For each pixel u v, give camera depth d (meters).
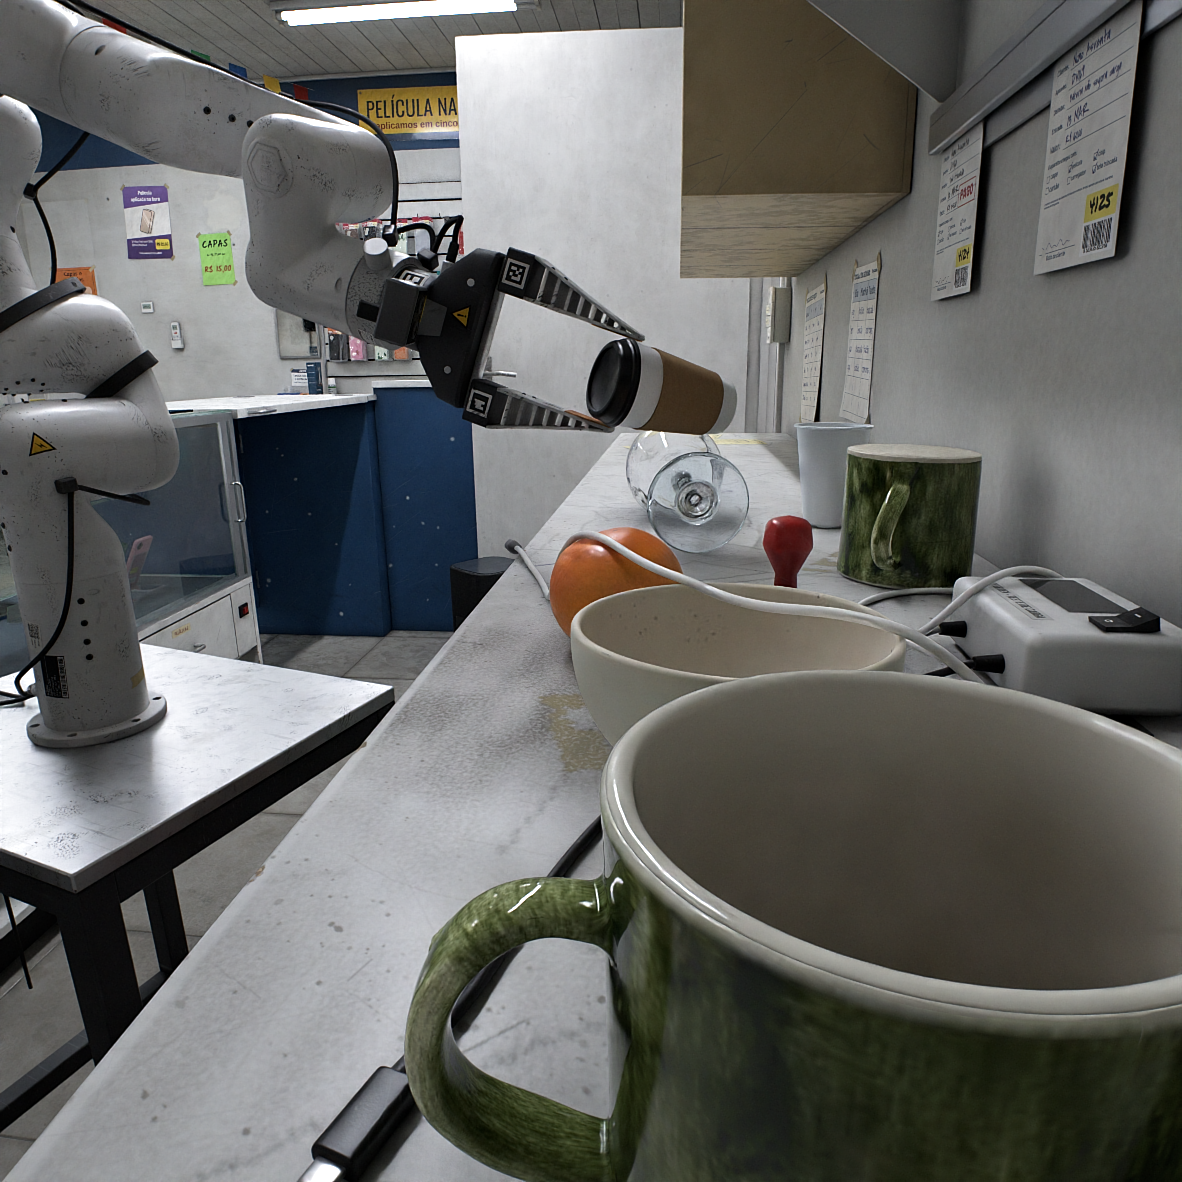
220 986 0.195
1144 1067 0.073
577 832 0.262
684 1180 0.100
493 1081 0.128
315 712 0.825
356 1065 0.173
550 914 0.112
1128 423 0.427
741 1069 0.088
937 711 0.152
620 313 2.791
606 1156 0.128
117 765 0.714
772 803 0.159
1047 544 0.523
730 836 0.156
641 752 0.127
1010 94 0.549
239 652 2.177
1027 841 0.145
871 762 0.158
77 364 0.747
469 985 0.190
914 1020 0.075
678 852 0.146
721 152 0.844
